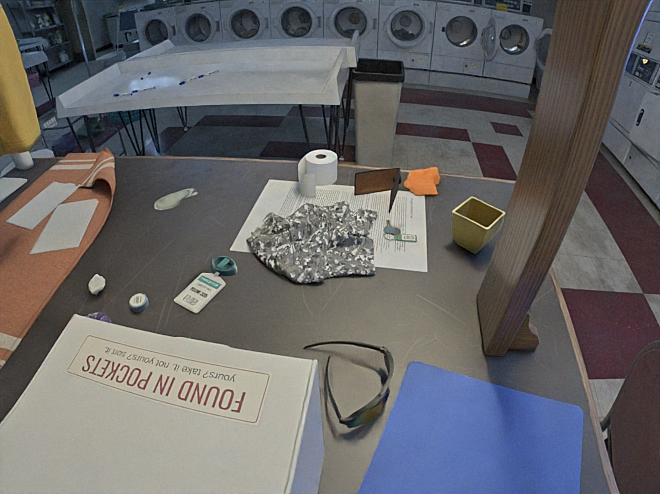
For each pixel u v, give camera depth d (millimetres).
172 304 689
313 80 2003
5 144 588
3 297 671
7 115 556
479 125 3689
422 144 3284
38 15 6087
